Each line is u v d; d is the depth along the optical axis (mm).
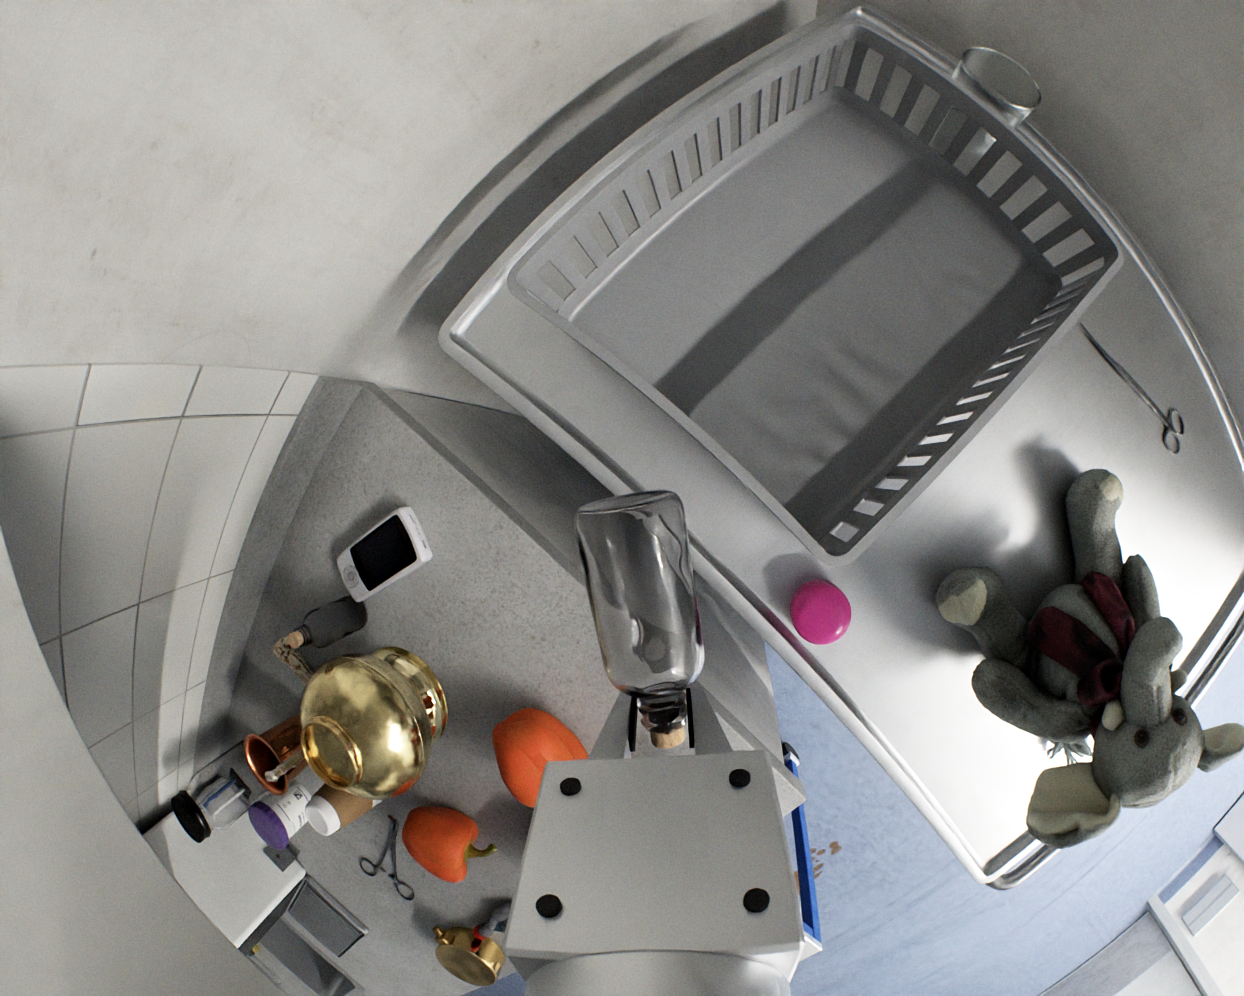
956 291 257
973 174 183
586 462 360
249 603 501
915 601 355
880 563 352
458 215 310
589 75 215
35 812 57
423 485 433
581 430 363
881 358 296
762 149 242
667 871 114
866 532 250
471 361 346
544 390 357
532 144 274
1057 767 271
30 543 153
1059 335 173
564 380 352
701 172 243
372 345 386
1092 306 217
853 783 1421
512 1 108
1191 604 272
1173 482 244
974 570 309
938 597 327
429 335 446
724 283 300
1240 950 629
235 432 308
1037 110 144
